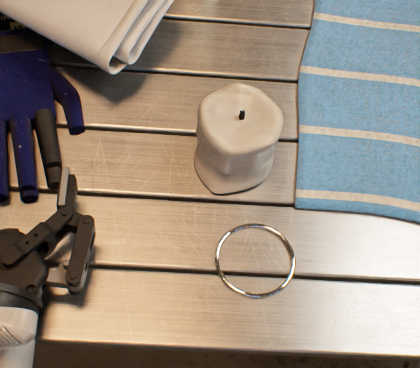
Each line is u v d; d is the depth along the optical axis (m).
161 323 0.670
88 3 0.718
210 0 0.844
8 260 0.617
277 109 0.694
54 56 0.792
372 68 0.814
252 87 0.706
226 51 0.813
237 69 0.803
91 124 0.758
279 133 0.685
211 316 0.676
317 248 0.715
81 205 0.716
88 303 0.673
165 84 0.787
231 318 0.677
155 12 0.718
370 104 0.792
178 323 0.671
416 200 0.742
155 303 0.678
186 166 0.744
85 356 1.360
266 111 0.695
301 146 0.760
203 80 0.793
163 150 0.751
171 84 0.788
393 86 0.805
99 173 0.733
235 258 0.704
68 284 0.626
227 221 0.721
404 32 0.841
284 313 0.683
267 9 0.845
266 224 0.723
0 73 0.751
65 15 0.717
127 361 1.362
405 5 0.858
